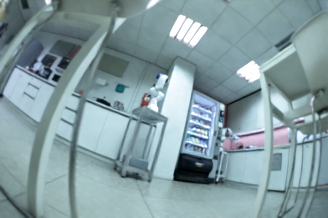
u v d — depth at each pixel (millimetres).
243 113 3286
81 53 327
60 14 323
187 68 2772
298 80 651
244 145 3160
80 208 341
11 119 710
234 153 2762
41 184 190
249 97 3238
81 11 310
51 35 2418
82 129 1729
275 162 1604
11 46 219
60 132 1566
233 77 2867
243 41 1883
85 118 1796
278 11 1024
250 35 1704
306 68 307
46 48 2283
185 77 2670
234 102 4086
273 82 790
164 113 2263
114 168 1484
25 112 1332
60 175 538
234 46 2067
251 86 2912
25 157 396
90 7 288
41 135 221
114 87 2727
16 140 463
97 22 393
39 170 191
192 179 2069
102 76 2698
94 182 740
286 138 1939
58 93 271
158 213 581
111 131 1891
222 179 2776
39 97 1533
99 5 275
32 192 149
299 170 1056
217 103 2799
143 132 2064
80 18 377
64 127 1617
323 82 222
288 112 653
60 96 271
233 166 2604
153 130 2130
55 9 251
